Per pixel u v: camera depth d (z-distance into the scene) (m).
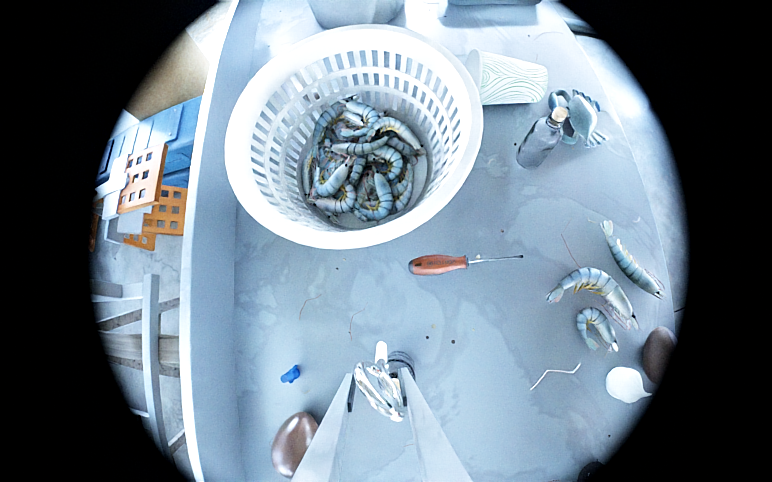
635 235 0.331
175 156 1.122
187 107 1.108
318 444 0.088
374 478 0.302
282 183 0.345
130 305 1.314
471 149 0.249
